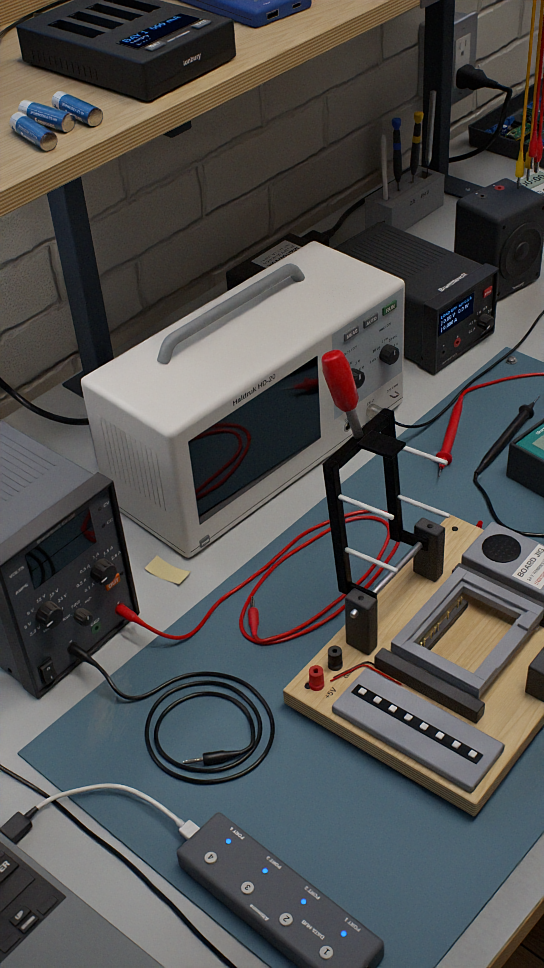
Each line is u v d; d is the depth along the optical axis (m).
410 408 1.241
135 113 0.890
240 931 0.816
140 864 0.863
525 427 1.202
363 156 1.598
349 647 0.969
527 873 0.838
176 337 1.058
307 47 0.983
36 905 0.828
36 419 1.267
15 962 0.797
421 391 1.261
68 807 0.903
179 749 0.934
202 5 1.039
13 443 0.984
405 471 1.164
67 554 0.936
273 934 0.790
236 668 0.992
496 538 1.024
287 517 1.129
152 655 1.008
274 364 1.054
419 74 1.607
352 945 0.779
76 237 1.145
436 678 0.921
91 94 0.922
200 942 0.815
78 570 0.957
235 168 1.416
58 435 1.244
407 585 1.016
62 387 1.307
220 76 0.932
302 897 0.807
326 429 1.158
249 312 1.117
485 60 1.721
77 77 0.938
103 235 1.301
